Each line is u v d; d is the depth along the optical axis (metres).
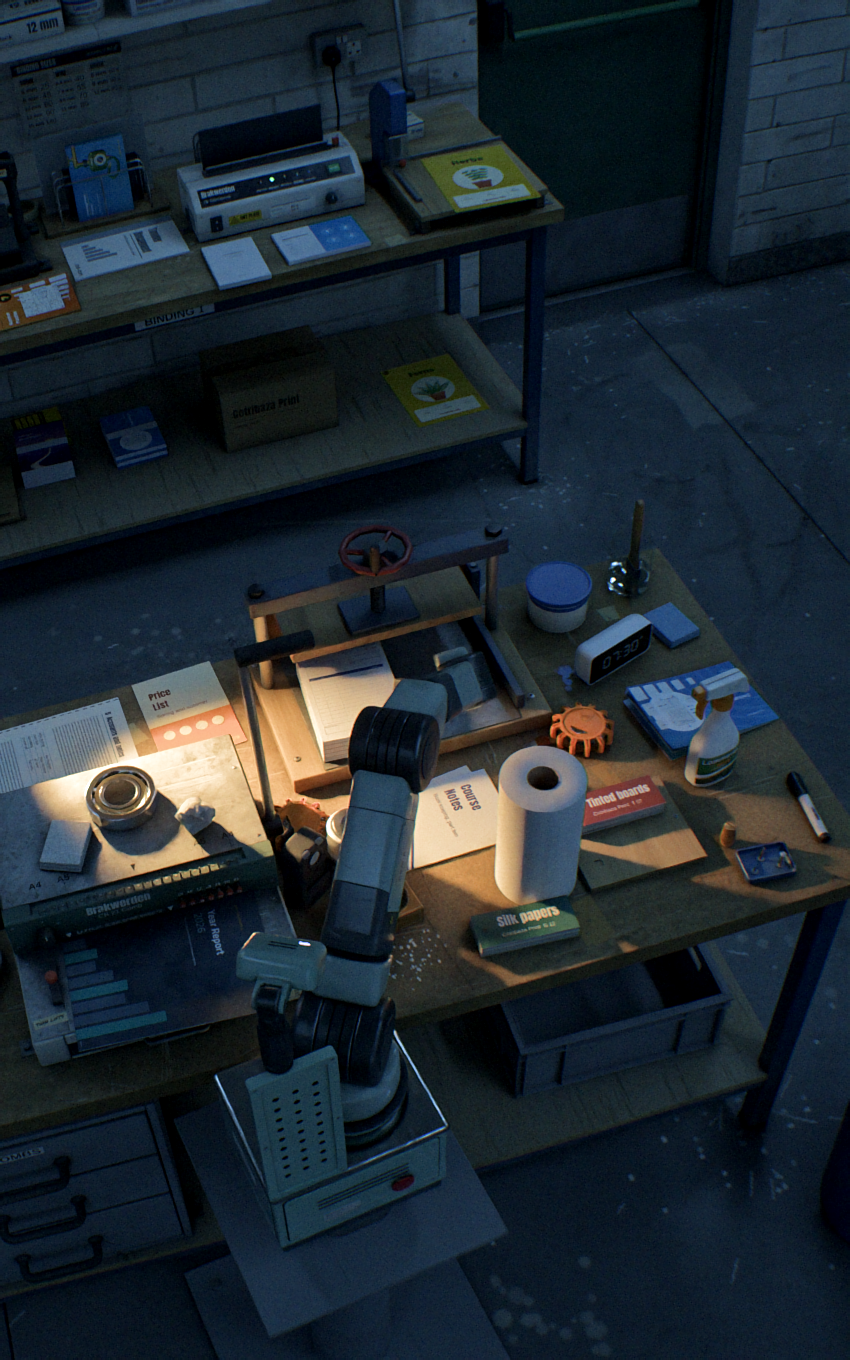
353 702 2.430
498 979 2.122
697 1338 2.502
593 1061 2.622
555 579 2.569
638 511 2.491
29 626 4.082
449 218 3.563
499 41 4.085
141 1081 2.101
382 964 1.800
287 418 4.077
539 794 2.055
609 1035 2.552
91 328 3.504
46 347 3.553
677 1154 2.748
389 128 3.584
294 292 3.585
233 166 3.635
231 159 3.654
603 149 4.456
